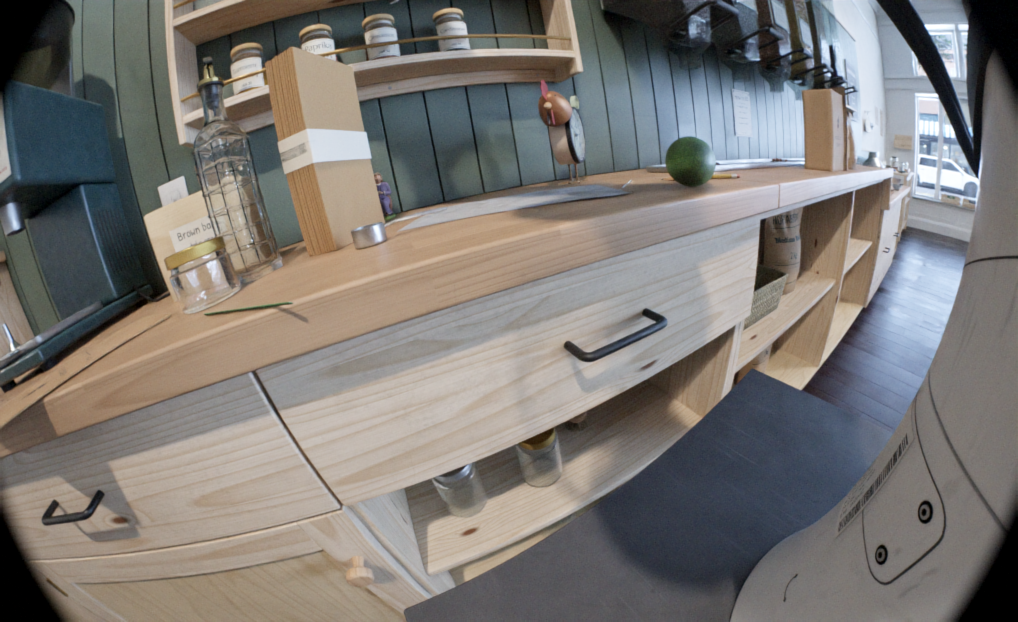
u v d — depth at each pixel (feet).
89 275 0.970
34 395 0.330
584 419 2.280
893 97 7.283
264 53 1.448
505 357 1.004
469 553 1.526
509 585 0.465
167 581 0.704
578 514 2.475
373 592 1.142
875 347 3.585
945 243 6.300
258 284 0.902
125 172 1.238
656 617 0.360
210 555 0.757
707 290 1.346
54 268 0.822
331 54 1.420
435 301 0.756
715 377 1.933
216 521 0.744
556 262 0.856
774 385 0.765
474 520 1.730
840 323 3.892
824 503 0.420
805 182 1.377
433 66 1.763
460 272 0.760
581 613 0.397
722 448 0.640
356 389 0.840
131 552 0.599
